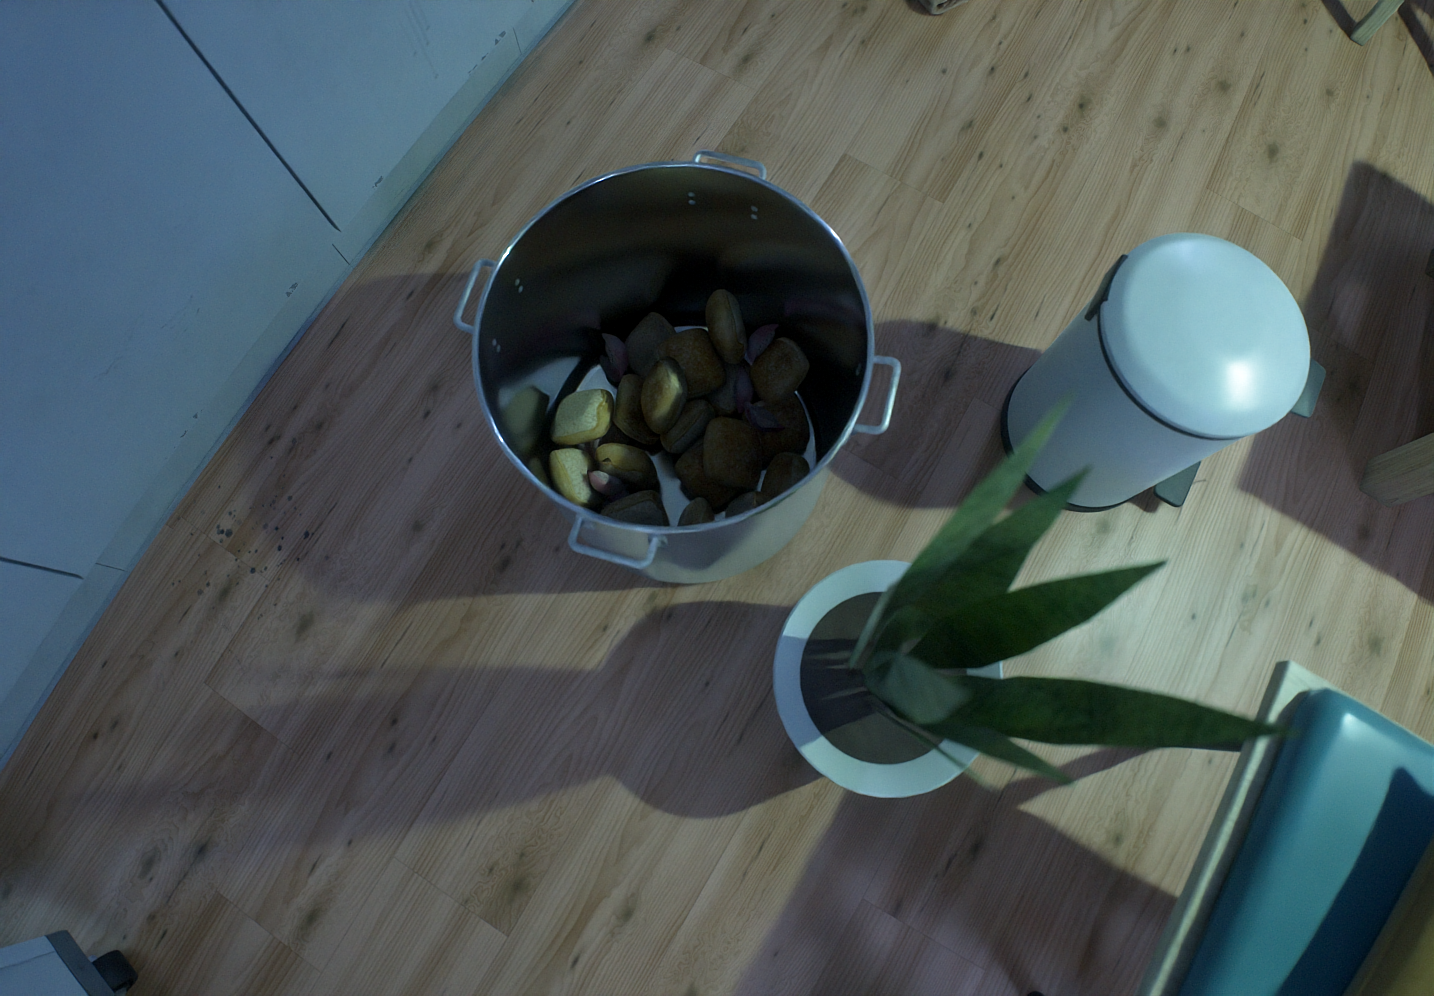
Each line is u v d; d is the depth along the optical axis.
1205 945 0.627
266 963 1.000
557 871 1.038
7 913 1.003
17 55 0.611
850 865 1.044
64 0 0.623
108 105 0.713
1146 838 1.052
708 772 1.074
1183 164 1.332
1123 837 1.053
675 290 1.146
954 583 0.662
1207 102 1.369
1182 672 1.111
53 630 1.043
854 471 1.184
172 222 0.850
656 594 1.135
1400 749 0.644
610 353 1.157
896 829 1.056
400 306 1.249
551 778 1.069
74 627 1.079
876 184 1.312
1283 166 1.336
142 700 1.087
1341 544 1.160
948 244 1.284
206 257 0.919
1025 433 1.113
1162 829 1.055
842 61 1.378
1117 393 0.871
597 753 1.079
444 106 1.167
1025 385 1.120
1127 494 1.081
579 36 1.390
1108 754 1.082
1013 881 1.038
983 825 1.057
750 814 1.060
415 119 1.126
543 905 1.027
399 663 1.107
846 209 1.299
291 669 1.102
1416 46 1.422
